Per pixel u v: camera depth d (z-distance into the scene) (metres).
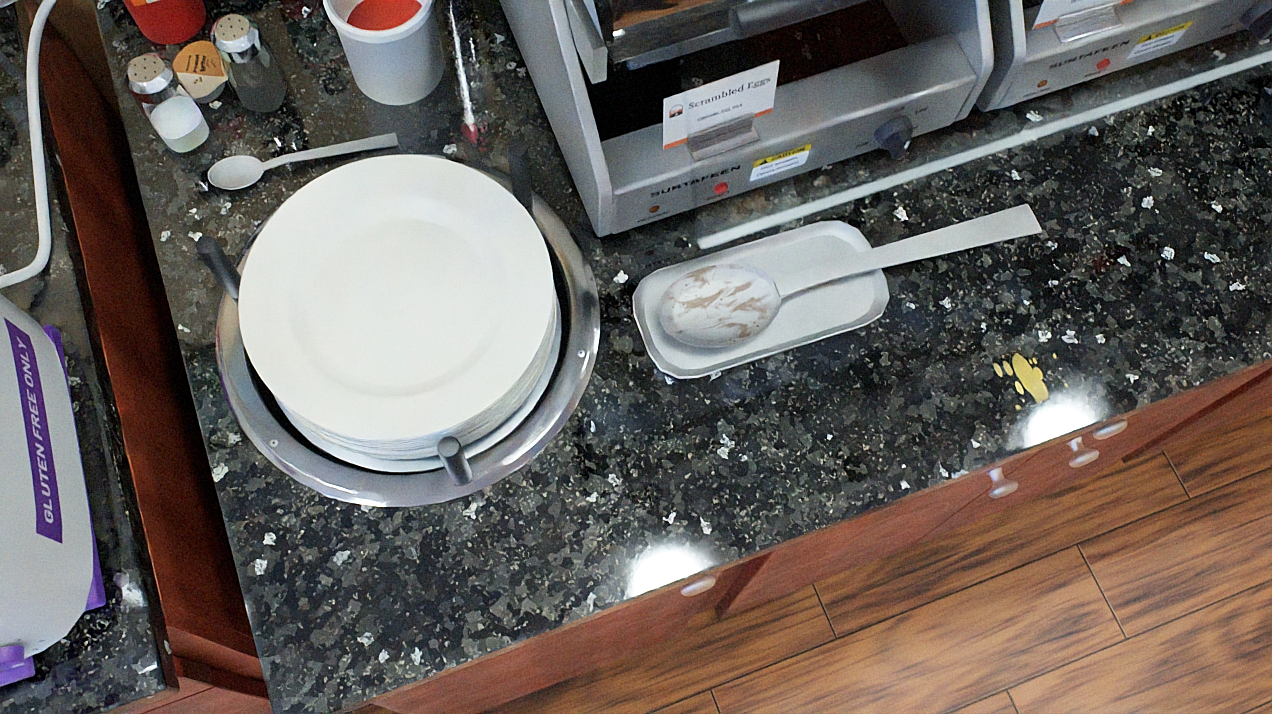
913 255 0.869
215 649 0.886
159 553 0.806
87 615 0.741
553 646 1.109
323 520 0.798
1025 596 1.646
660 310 0.840
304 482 0.805
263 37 0.948
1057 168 0.918
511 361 0.786
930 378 0.848
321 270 0.825
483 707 1.426
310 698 0.753
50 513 0.682
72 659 0.730
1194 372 0.854
